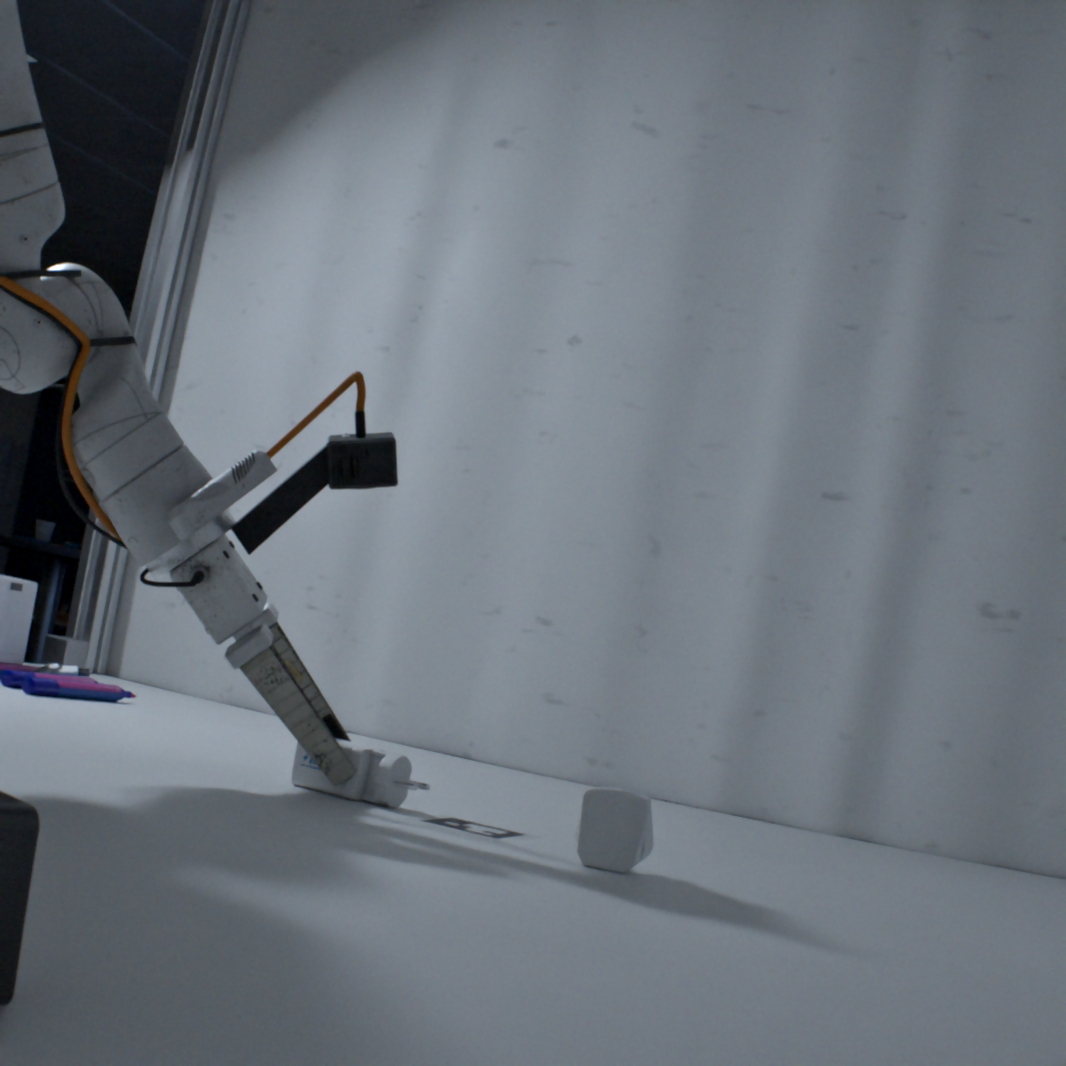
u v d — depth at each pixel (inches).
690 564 62.46
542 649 63.91
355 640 67.22
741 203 63.69
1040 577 57.28
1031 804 56.40
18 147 37.52
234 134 73.10
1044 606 57.13
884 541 59.48
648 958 26.47
